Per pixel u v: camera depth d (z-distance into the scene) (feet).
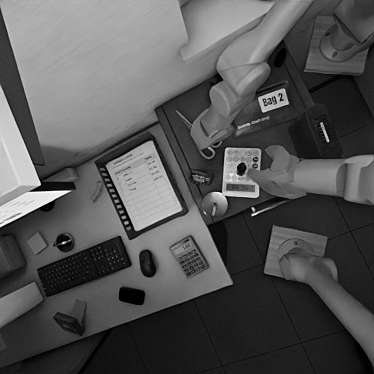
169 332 5.367
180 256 2.703
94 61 1.430
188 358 5.293
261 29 0.968
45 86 1.454
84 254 2.931
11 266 2.961
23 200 2.048
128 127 2.562
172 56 1.709
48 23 1.084
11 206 2.064
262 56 1.031
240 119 2.160
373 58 3.604
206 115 1.760
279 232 2.108
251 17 1.565
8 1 0.931
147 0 1.190
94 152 2.831
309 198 4.711
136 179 2.746
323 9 1.977
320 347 4.740
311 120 1.628
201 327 5.216
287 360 4.873
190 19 1.646
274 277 4.882
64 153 2.496
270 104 2.098
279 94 2.089
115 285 2.937
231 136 2.226
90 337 3.076
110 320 2.963
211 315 5.165
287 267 1.717
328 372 4.723
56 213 3.079
